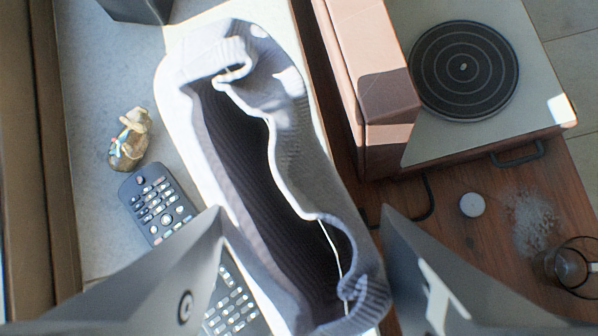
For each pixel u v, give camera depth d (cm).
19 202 32.9
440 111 60.1
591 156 125.3
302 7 76.3
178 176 38.9
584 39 133.7
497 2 64.4
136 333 7.6
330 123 70.9
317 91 72.4
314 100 39.5
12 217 31.7
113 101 41.3
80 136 40.8
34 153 36.2
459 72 61.1
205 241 10.7
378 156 46.4
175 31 42.4
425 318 9.3
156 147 39.8
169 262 9.1
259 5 42.2
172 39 42.2
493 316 7.3
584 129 127.3
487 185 66.1
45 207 35.9
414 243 10.0
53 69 41.5
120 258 37.7
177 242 10.0
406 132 39.9
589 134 126.8
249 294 33.8
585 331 6.2
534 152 66.6
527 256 63.2
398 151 46.6
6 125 33.6
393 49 34.9
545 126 59.4
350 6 36.3
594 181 123.6
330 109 71.4
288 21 41.5
